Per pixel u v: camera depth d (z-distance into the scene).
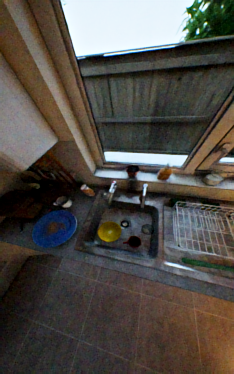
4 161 0.372
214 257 0.589
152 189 0.865
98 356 0.896
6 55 0.325
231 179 0.698
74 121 0.536
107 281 1.187
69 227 0.738
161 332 0.946
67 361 0.893
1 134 0.342
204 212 0.725
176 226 0.705
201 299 1.048
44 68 0.355
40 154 0.481
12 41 0.297
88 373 0.852
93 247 0.663
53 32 0.319
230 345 0.878
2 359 0.925
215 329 0.932
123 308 1.052
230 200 0.782
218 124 0.451
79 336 0.968
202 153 0.587
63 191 0.967
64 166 0.805
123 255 0.624
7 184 0.824
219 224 0.692
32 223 0.797
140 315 1.016
